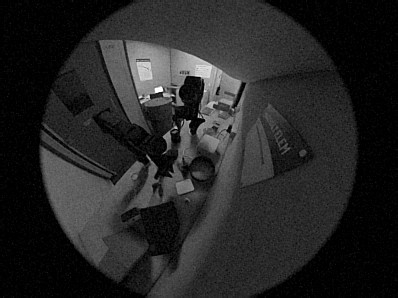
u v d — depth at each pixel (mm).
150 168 465
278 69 75
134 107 961
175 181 441
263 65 95
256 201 80
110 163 868
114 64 361
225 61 173
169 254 171
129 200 304
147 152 242
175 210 323
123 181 363
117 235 115
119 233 130
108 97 528
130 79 654
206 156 570
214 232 114
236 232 70
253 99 337
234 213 108
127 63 477
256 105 259
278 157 76
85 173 434
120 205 267
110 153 836
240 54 90
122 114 826
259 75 192
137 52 920
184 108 244
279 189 56
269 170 84
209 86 2204
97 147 607
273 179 72
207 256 68
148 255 142
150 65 1477
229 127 575
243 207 97
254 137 184
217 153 619
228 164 349
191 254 104
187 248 146
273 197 58
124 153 1112
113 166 936
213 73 1820
